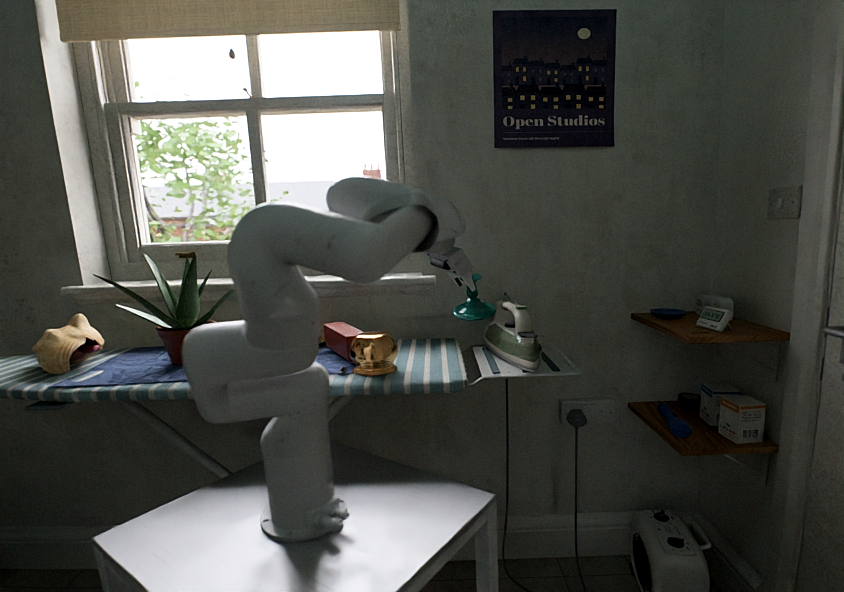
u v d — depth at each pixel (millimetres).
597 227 1206
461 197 1191
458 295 1236
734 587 1149
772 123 982
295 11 1145
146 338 1253
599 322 1251
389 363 901
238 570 581
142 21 1147
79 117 1236
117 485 1332
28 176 1175
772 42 967
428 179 1182
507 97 1145
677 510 1352
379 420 1299
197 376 527
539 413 1297
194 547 627
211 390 555
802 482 936
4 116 1149
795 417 936
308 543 630
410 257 1328
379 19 1150
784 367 983
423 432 1306
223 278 1322
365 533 648
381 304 1240
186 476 1328
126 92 1310
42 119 1151
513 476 1332
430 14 1112
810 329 894
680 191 1190
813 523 919
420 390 847
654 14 1114
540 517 1347
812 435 914
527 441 1313
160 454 1315
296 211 495
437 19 1114
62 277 1222
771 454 1033
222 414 588
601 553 1355
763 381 1050
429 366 946
